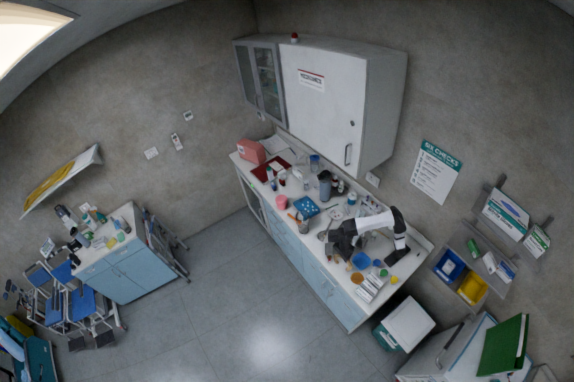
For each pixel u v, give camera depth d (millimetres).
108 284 1660
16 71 344
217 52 1639
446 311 1224
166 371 1482
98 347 1405
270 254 2368
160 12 1173
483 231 804
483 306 879
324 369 1467
